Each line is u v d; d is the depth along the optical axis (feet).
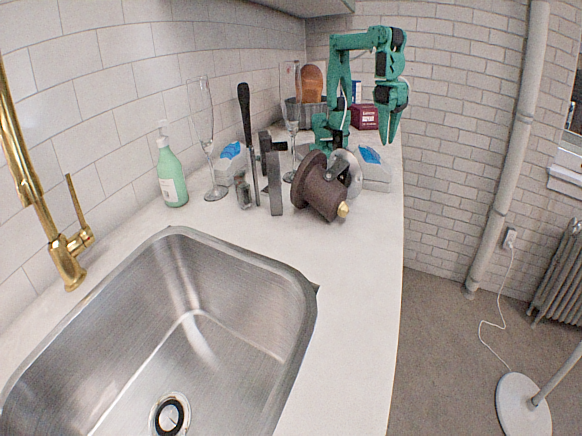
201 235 1.291
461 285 4.346
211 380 1.216
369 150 1.452
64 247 0.948
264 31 2.773
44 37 0.750
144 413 1.044
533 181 2.725
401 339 3.743
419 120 3.656
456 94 3.086
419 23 2.930
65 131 1.023
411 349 3.554
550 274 2.711
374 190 1.502
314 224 1.271
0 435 0.377
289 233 1.231
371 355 0.677
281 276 1.015
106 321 1.044
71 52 0.932
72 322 0.858
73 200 0.999
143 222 1.505
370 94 3.950
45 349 0.715
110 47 1.163
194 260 1.391
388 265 0.970
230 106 2.485
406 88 1.149
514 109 2.548
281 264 1.049
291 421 0.562
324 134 1.874
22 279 0.860
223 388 1.179
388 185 1.440
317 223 1.276
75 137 1.094
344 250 1.082
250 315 1.282
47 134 0.918
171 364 1.292
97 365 0.983
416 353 3.475
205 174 2.059
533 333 2.938
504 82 2.495
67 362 0.820
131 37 1.284
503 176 2.899
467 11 2.399
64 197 1.089
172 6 1.513
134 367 1.218
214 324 1.521
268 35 2.876
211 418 1.051
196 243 1.298
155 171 1.756
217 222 1.390
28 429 0.544
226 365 1.287
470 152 3.325
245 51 2.517
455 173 3.643
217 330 1.483
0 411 0.434
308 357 0.706
